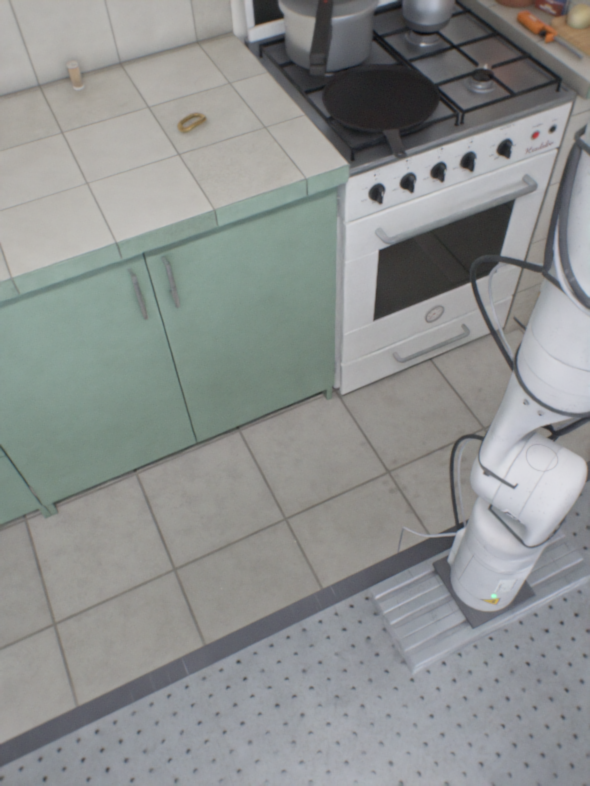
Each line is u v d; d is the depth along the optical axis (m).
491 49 1.751
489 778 0.881
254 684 0.958
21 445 1.695
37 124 1.571
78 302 1.450
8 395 1.555
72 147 1.515
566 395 0.582
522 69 1.693
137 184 1.431
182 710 0.942
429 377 2.236
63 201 1.409
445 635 0.953
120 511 2.001
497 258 0.609
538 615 0.997
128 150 1.500
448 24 1.831
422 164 1.570
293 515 1.972
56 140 1.532
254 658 0.978
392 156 1.507
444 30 1.814
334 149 1.474
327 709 0.936
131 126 1.552
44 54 1.618
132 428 1.837
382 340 2.019
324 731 0.920
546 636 0.980
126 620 1.816
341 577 1.861
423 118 1.503
